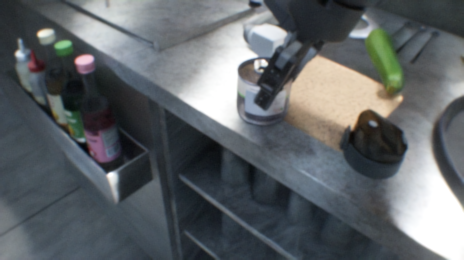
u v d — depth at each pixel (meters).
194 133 0.765
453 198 0.390
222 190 0.753
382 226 0.372
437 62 0.659
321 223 0.693
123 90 0.694
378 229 0.378
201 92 0.541
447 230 0.354
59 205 1.434
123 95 0.704
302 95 0.539
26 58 0.905
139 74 0.579
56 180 1.541
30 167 1.592
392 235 0.367
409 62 0.651
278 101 0.460
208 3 0.797
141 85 0.591
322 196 0.416
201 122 0.518
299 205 0.728
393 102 0.536
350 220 0.402
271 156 0.446
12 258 1.221
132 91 0.669
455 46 0.727
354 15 0.343
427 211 0.375
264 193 0.751
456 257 0.328
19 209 1.400
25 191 1.478
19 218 1.364
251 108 0.467
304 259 0.629
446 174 0.421
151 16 0.730
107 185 0.703
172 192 0.809
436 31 0.785
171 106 0.555
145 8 0.765
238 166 0.810
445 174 0.421
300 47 0.375
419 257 0.354
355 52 0.669
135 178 0.743
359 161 0.409
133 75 0.594
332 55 0.653
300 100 0.529
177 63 0.606
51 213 1.398
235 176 0.786
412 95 0.560
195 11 0.757
